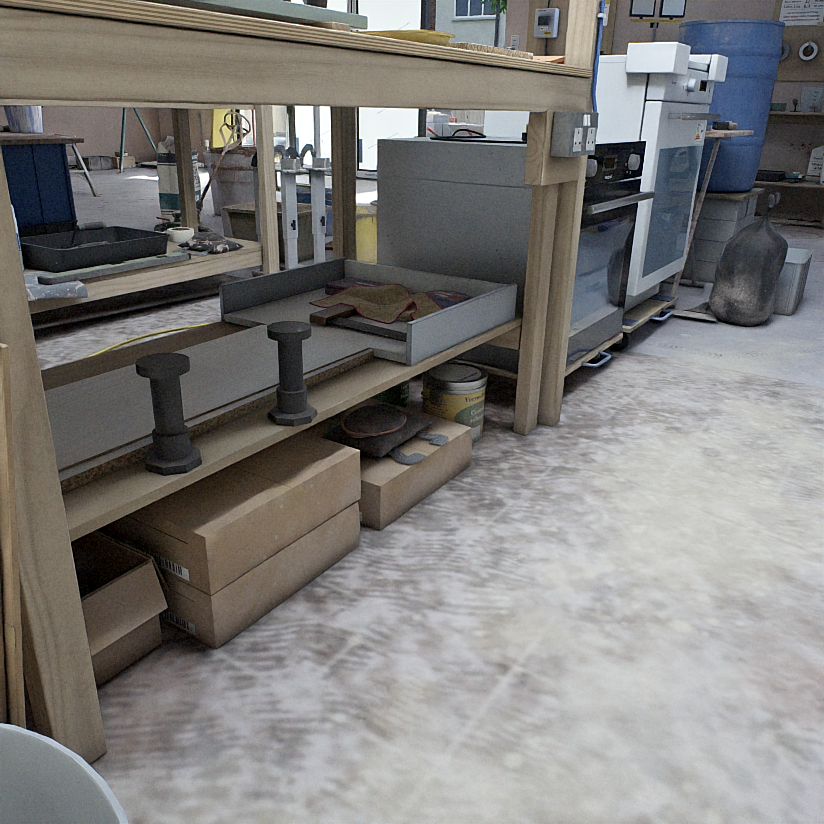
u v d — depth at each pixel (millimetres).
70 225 3035
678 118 2287
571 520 1507
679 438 1902
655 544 1431
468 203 1963
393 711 1019
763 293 2829
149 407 1159
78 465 979
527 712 1023
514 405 2085
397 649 1136
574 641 1163
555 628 1191
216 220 5198
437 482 1604
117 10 690
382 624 1190
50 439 776
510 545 1415
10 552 692
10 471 672
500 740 977
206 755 943
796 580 1331
